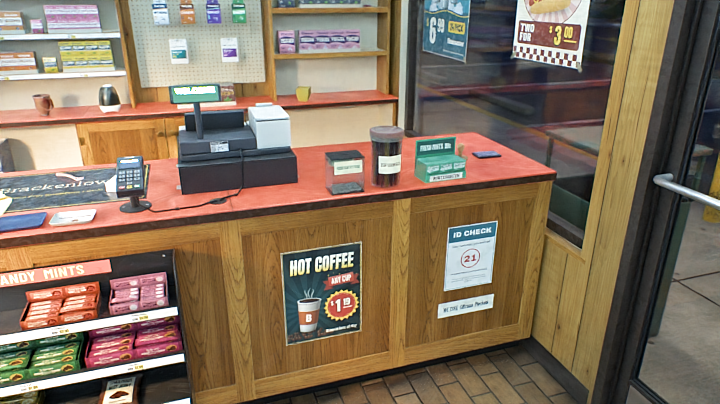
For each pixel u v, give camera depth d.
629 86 1.750
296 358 2.058
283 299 1.945
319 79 3.718
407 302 2.137
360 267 2.004
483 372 2.355
